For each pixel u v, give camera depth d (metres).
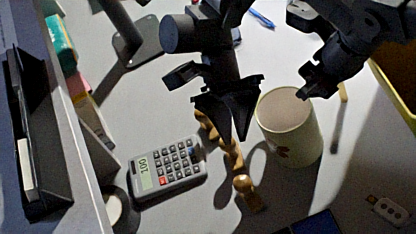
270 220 0.984
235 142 1.023
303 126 0.933
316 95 0.867
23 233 0.780
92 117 1.199
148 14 1.381
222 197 1.040
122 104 1.252
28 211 0.768
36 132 0.876
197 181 1.077
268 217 0.989
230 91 0.896
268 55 1.196
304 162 1.009
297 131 0.934
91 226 0.751
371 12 0.657
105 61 1.348
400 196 0.935
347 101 1.069
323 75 0.807
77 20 1.469
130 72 1.300
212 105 0.943
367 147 1.004
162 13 1.379
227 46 0.932
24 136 0.869
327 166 1.007
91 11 1.472
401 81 1.018
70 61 1.345
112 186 1.073
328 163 1.010
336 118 1.057
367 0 0.652
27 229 0.782
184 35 0.868
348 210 0.950
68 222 0.766
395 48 0.968
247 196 0.995
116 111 1.246
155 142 1.162
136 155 1.134
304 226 0.944
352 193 0.964
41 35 1.014
